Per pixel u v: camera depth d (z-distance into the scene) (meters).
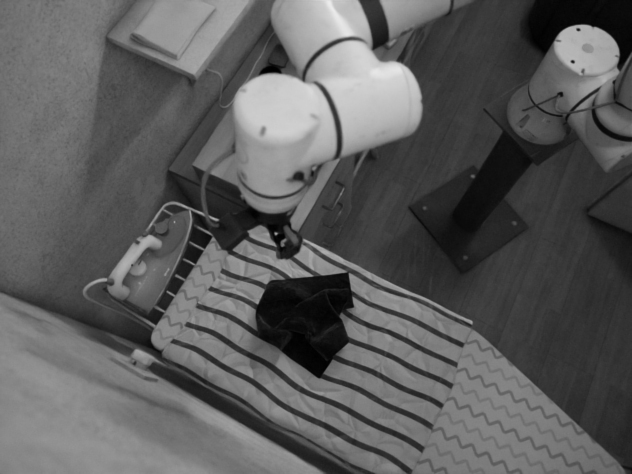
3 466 0.267
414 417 1.049
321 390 1.072
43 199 1.048
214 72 1.331
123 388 0.706
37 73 0.894
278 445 1.054
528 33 2.563
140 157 1.306
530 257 2.123
